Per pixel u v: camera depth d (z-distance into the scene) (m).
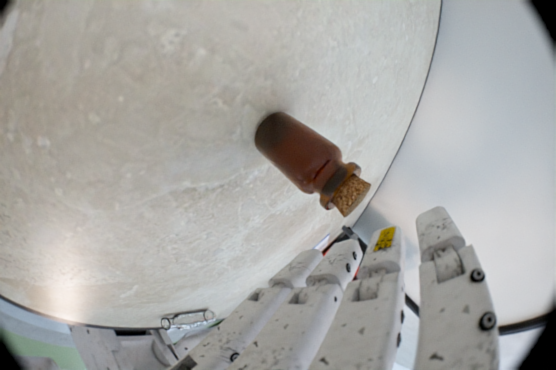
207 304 0.241
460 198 0.319
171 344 0.272
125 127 0.050
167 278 0.124
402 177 0.497
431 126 0.328
